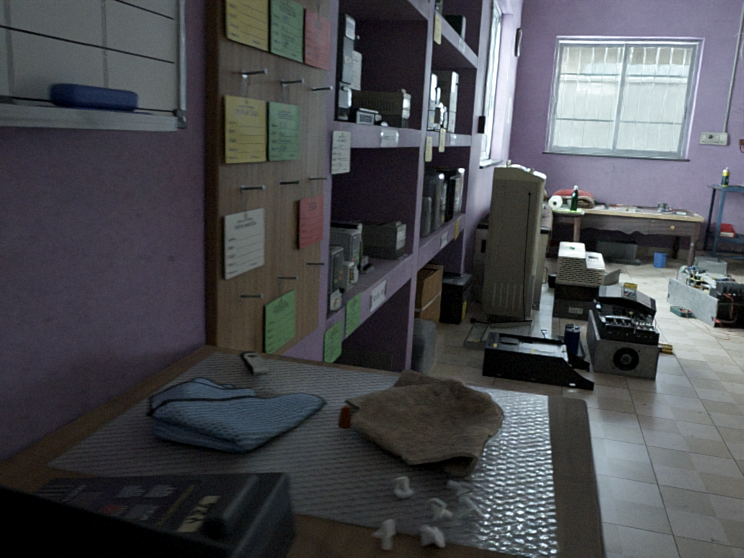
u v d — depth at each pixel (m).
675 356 3.600
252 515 0.439
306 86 1.183
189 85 0.847
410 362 2.617
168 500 0.472
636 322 3.336
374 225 2.305
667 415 2.794
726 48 6.397
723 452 2.475
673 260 6.742
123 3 0.683
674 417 2.776
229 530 0.417
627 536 1.908
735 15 6.325
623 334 3.222
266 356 0.898
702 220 5.964
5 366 0.599
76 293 0.681
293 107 1.121
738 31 6.343
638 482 2.220
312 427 0.689
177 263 0.863
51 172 0.629
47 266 0.637
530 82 6.942
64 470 0.580
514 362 3.101
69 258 0.665
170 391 0.691
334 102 1.401
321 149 1.294
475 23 3.649
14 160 0.584
